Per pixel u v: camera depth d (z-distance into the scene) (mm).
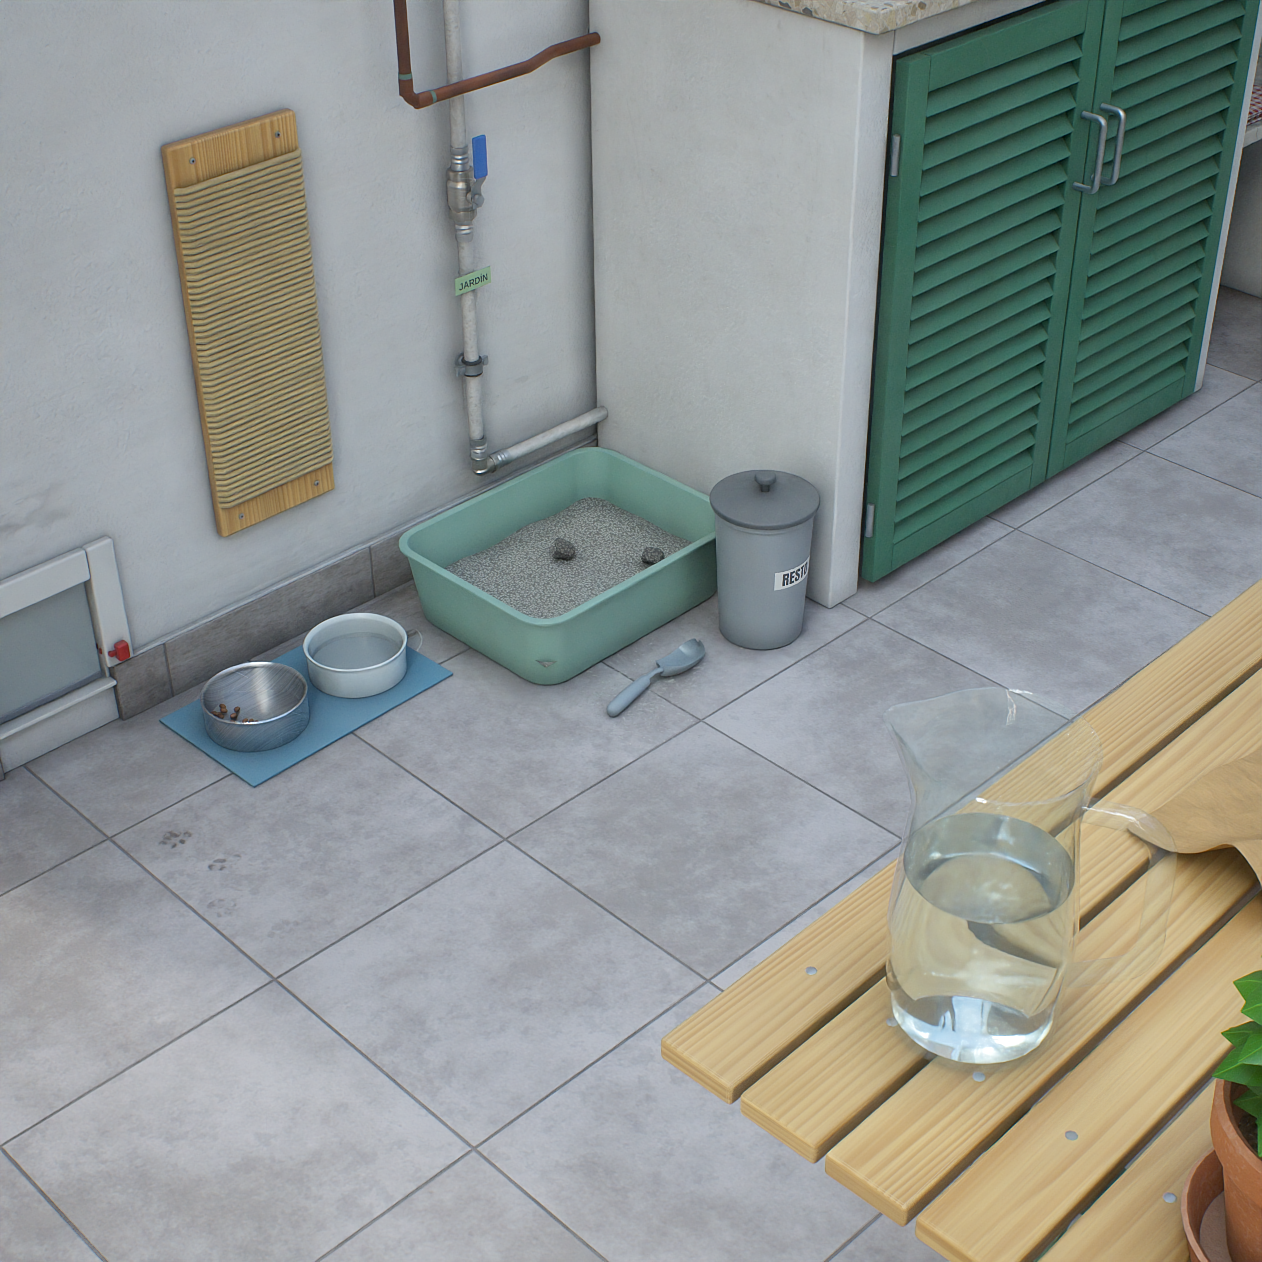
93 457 2378
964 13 2431
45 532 2373
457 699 2597
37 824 2393
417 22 2458
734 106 2507
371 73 2440
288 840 2364
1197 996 1133
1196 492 3023
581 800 2422
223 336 2407
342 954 2203
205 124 2301
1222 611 1459
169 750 2512
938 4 2339
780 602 2639
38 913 2262
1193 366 3199
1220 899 1200
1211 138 2967
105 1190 1932
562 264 2811
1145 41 2722
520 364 2833
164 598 2544
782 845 2349
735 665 2656
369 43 2419
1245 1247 946
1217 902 1198
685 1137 1981
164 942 2221
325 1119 2004
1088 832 1253
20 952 2209
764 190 2528
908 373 2643
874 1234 1881
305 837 2369
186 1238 1884
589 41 2623
